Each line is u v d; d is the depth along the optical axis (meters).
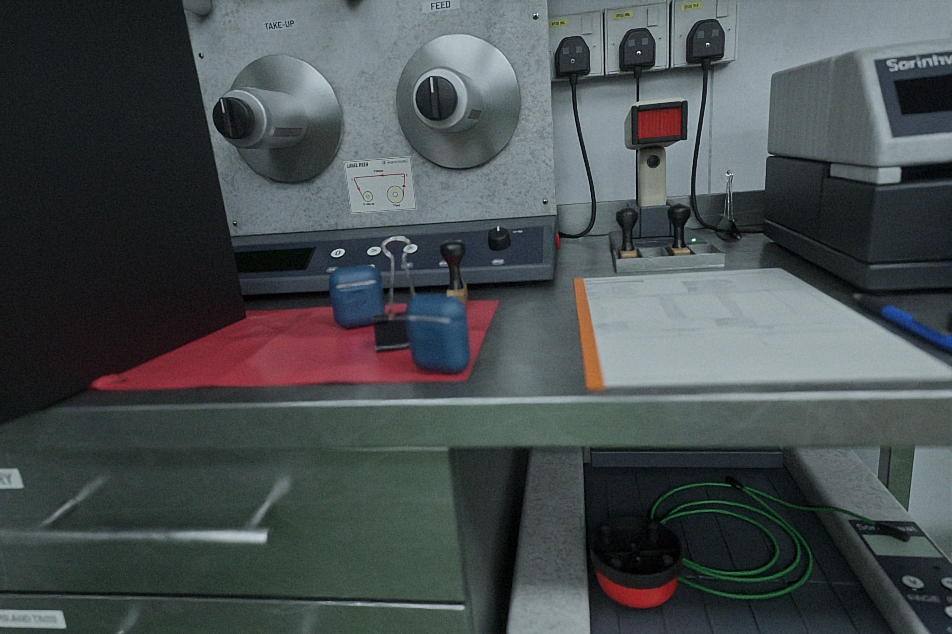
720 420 0.373
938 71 0.501
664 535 0.618
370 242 0.724
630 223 0.697
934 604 0.530
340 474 0.439
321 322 0.600
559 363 0.442
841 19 0.855
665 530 0.615
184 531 0.423
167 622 0.503
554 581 0.590
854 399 0.358
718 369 0.402
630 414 0.381
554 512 0.696
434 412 0.401
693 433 0.378
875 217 0.504
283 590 0.476
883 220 0.504
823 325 0.466
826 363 0.397
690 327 0.487
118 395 0.458
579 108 0.935
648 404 0.377
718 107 0.907
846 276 0.553
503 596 0.649
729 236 0.839
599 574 0.592
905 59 0.510
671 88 0.909
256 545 0.413
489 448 0.596
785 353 0.419
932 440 0.358
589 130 0.942
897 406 0.355
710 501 0.738
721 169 0.930
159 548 0.482
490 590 0.566
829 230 0.586
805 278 0.604
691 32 0.845
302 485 0.447
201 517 0.468
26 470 0.480
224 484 0.456
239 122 0.744
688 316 0.514
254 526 0.428
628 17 0.861
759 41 0.876
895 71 0.507
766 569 0.626
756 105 0.899
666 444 0.383
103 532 0.432
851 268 0.543
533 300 0.614
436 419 0.402
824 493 0.693
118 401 0.447
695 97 0.908
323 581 0.468
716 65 0.892
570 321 0.536
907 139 0.486
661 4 0.851
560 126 0.946
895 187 0.496
